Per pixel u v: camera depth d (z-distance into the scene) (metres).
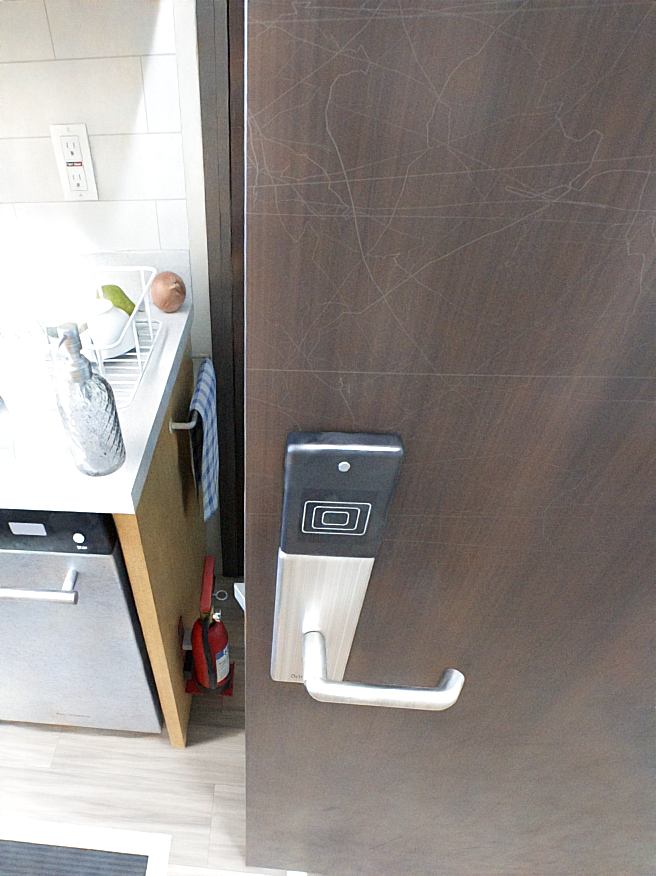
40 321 1.025
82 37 0.824
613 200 0.224
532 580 0.399
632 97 0.200
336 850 0.989
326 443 0.309
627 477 0.324
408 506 0.359
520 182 0.223
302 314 0.272
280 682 0.552
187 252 1.024
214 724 1.393
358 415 0.312
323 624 0.438
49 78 0.864
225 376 1.218
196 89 0.861
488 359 0.279
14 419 0.804
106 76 0.855
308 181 0.230
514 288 0.253
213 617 1.117
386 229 0.240
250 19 0.195
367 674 0.522
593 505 0.342
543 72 0.198
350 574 0.389
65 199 0.986
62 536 0.776
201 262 1.054
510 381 0.287
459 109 0.208
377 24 0.193
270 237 0.247
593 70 0.196
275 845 1.008
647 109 0.202
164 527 0.960
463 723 0.575
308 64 0.202
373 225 0.240
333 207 0.236
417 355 0.282
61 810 1.258
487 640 0.460
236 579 1.741
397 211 0.235
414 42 0.195
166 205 0.981
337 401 0.306
